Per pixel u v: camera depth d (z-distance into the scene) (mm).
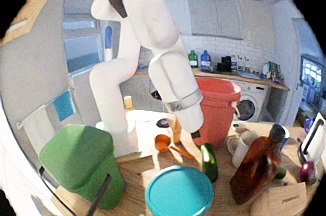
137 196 263
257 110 1397
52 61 489
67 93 604
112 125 342
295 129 342
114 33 1586
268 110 1685
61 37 489
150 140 456
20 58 238
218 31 1271
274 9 603
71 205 204
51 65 490
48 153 170
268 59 1332
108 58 421
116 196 235
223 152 362
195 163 344
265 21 967
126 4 153
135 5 146
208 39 1634
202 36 1642
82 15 1023
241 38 1189
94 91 292
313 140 130
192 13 1246
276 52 1152
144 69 1916
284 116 1116
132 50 338
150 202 168
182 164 348
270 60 1319
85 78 1292
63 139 213
